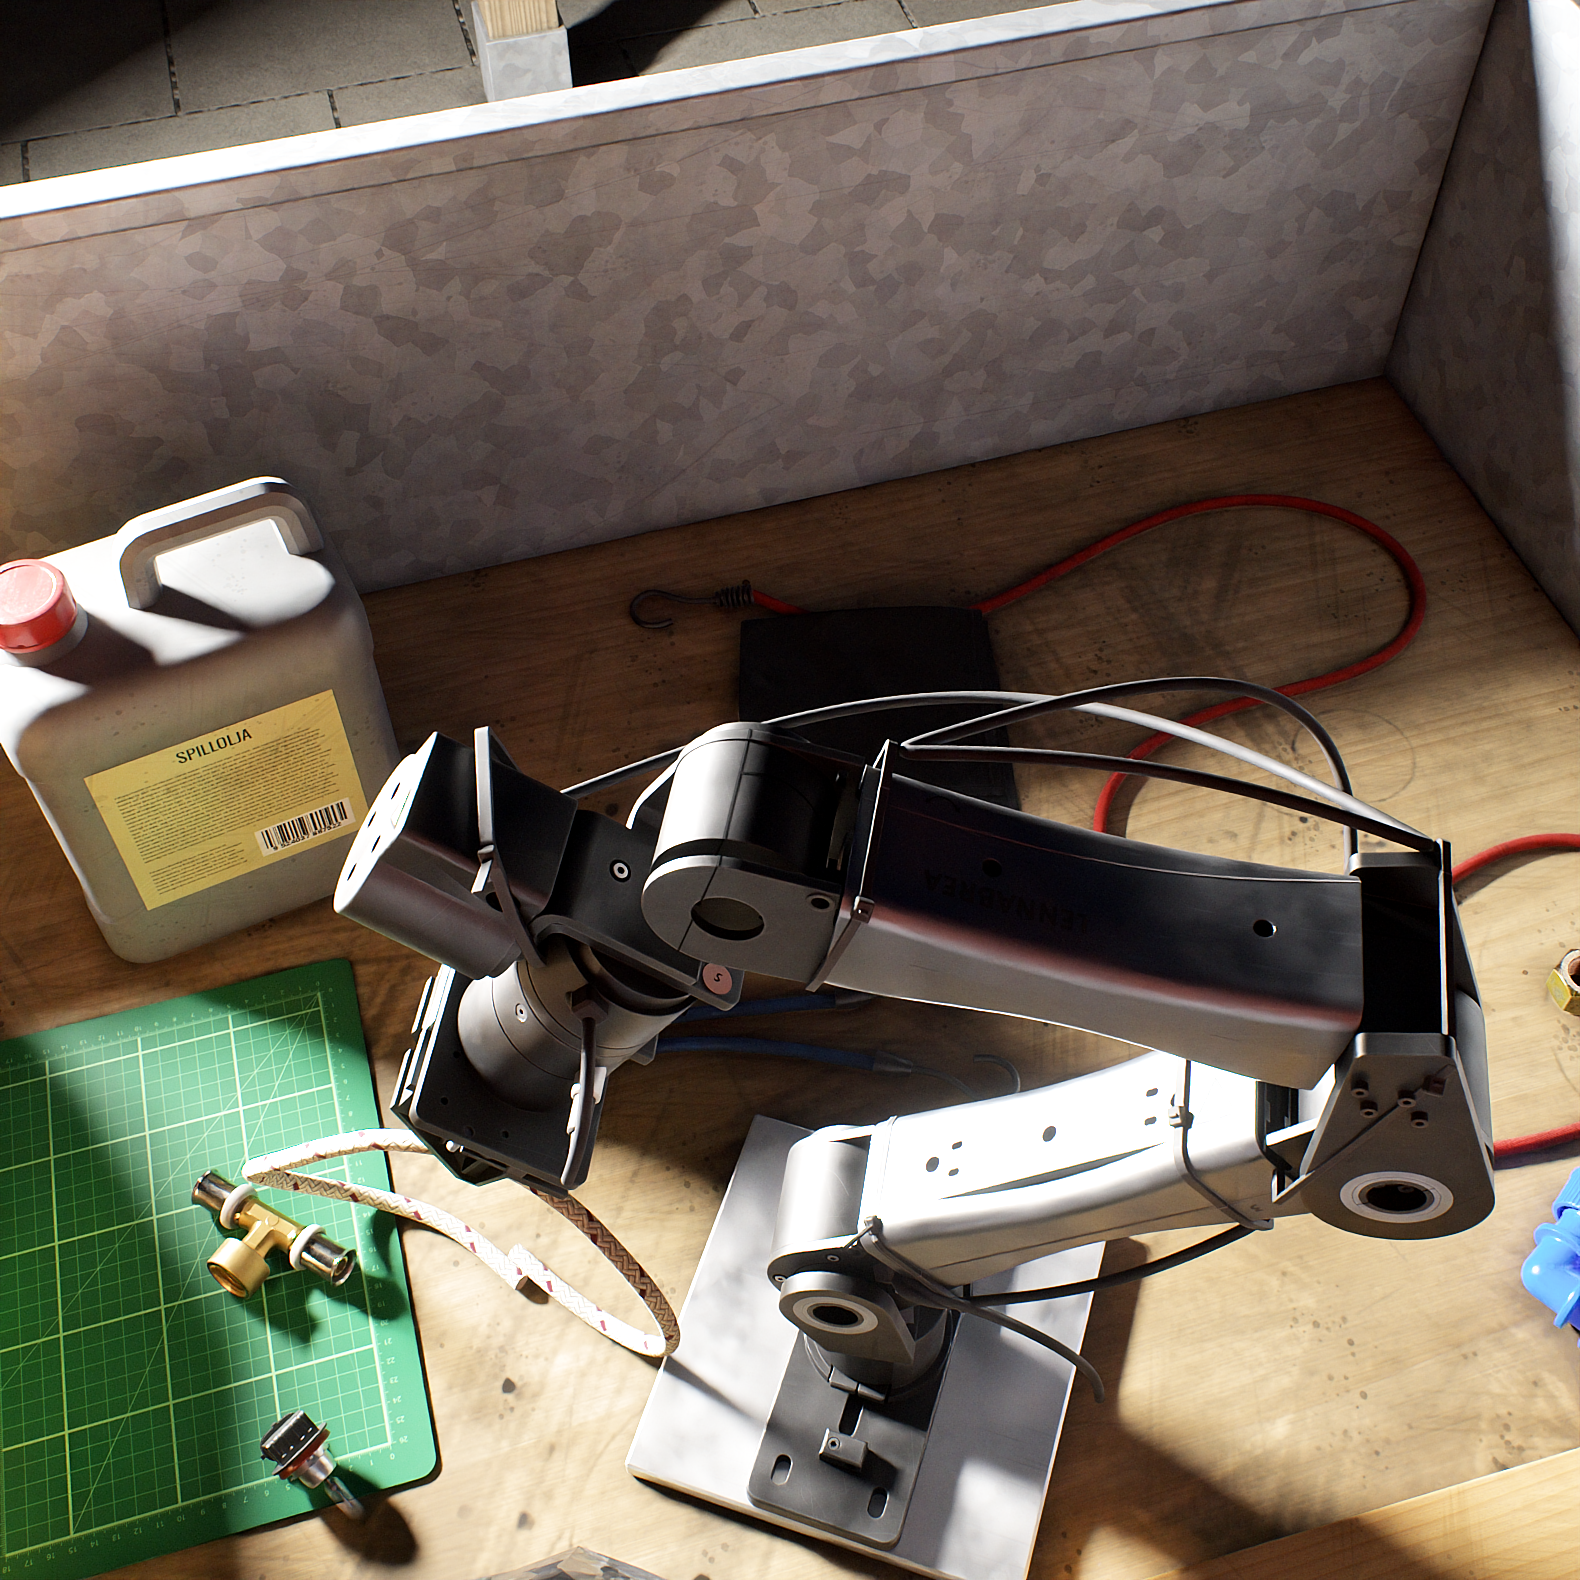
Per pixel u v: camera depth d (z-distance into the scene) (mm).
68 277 1013
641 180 1068
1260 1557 828
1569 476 1184
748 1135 987
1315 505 1276
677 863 587
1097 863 612
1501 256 1202
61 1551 870
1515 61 1143
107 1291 947
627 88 1034
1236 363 1318
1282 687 1176
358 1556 869
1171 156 1163
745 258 1130
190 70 2538
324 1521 879
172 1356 926
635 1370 922
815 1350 897
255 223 1020
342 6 2632
